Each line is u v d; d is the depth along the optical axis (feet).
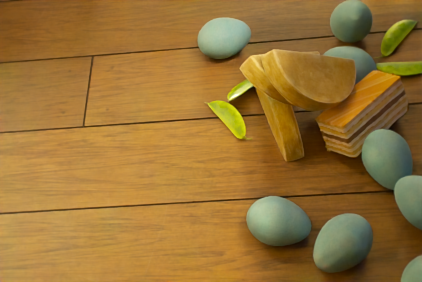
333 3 3.945
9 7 4.246
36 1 4.246
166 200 3.384
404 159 3.163
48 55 3.996
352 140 3.266
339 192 3.294
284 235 3.057
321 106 3.216
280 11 3.962
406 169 3.169
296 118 3.552
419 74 3.606
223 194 3.364
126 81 3.821
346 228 2.967
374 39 3.769
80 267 3.247
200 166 3.466
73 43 4.023
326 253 2.975
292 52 3.198
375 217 3.202
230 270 3.147
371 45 3.749
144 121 3.658
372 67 3.487
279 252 3.166
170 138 3.580
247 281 3.109
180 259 3.206
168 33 3.976
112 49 3.962
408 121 3.461
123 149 3.578
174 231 3.288
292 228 3.055
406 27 3.752
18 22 4.168
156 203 3.383
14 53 4.036
